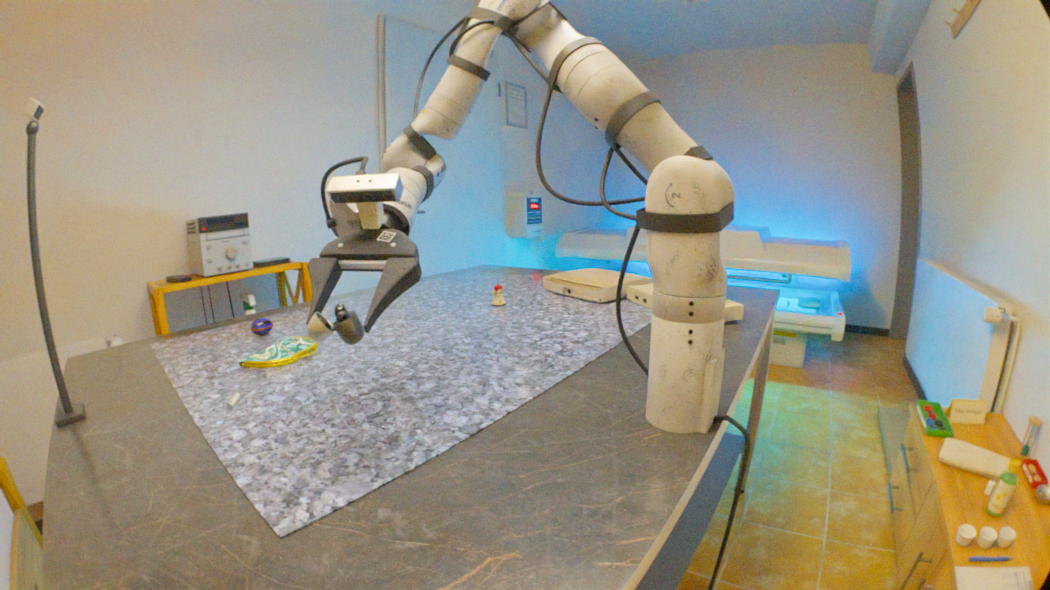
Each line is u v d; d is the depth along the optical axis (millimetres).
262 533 328
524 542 338
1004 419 775
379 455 475
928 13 1342
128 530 286
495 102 2781
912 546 699
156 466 404
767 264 2370
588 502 388
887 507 1130
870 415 1794
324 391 654
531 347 851
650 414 533
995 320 821
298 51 1701
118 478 363
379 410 592
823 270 2157
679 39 3238
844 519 1149
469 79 614
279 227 1783
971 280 1249
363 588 280
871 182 2807
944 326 1376
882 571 865
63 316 1053
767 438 1779
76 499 301
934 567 524
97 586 204
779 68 3084
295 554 309
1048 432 495
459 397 634
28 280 923
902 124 2495
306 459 458
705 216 435
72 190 1037
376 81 2074
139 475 379
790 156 3218
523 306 1194
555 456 474
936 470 704
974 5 759
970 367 1023
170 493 360
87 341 1083
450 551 328
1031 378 654
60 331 1044
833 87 2828
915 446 927
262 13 1514
